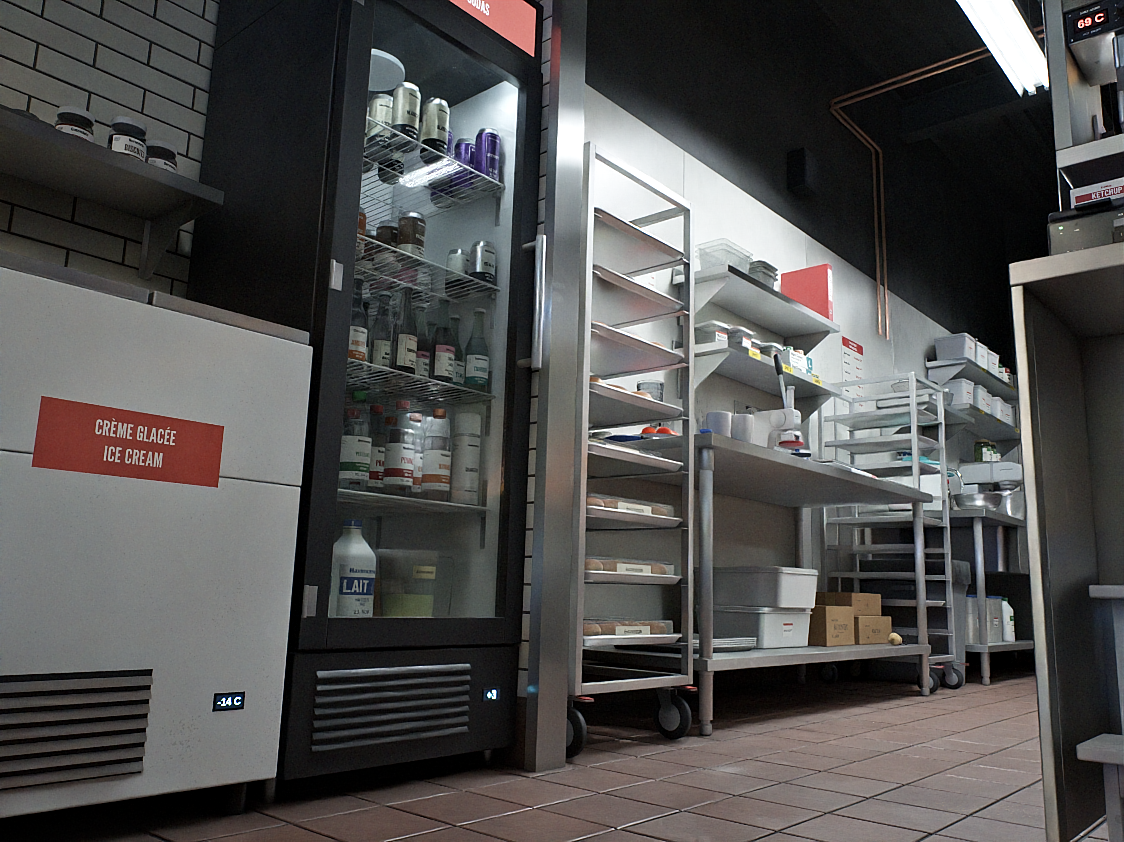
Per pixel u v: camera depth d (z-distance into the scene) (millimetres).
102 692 1403
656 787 1922
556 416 2215
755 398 4420
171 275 2240
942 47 5755
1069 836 1230
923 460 5089
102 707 1401
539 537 2146
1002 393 6996
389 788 1834
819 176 5259
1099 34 1675
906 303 6141
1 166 1934
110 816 1562
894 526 4639
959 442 6695
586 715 3013
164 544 1500
